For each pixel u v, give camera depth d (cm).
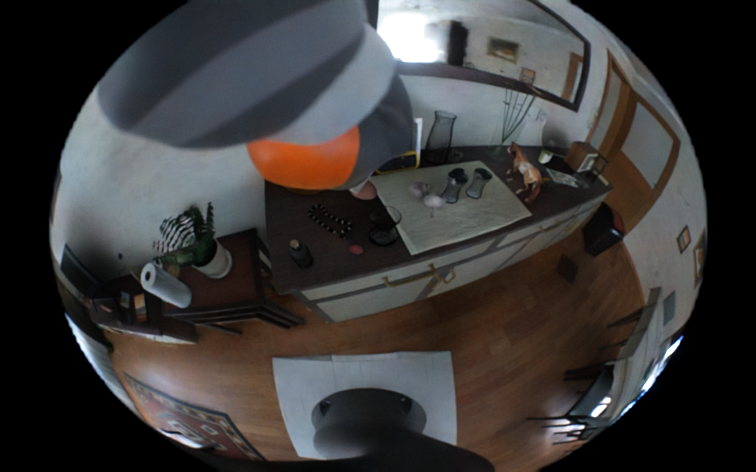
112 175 30.7
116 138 21.9
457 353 105.3
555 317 114.0
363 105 10.3
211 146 7.7
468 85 58.9
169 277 53.1
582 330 102.4
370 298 75.8
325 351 105.1
